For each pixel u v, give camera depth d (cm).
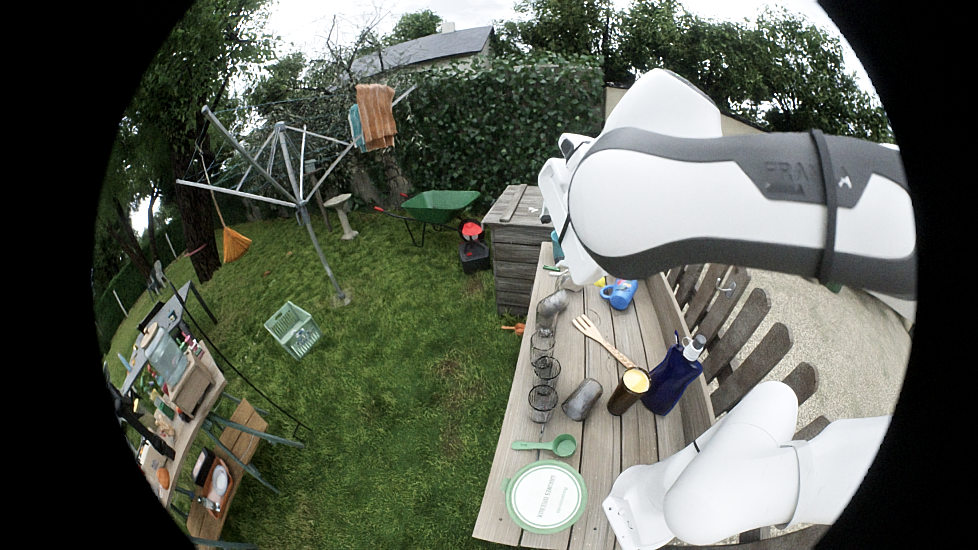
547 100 260.8
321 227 387.2
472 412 127.8
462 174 344.8
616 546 24.4
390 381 143.4
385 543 59.5
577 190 14.1
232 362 131.9
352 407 124.5
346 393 131.6
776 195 5.1
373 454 101.4
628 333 72.0
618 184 11.3
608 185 11.8
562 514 24.7
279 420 101.5
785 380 22.6
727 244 7.6
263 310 193.9
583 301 88.3
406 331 180.6
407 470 95.7
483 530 30.8
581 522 30.8
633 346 67.6
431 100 270.3
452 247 280.9
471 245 254.5
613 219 12.1
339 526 58.8
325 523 58.7
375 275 241.9
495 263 160.5
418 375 147.3
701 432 35.6
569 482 29.2
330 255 284.3
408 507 79.3
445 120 284.1
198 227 216.7
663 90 13.2
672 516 11.7
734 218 7.0
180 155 123.9
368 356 159.4
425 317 192.5
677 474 21.3
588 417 51.4
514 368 152.5
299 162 309.9
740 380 37.0
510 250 152.1
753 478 8.2
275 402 113.4
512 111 270.3
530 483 29.7
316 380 137.1
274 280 246.9
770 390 15.9
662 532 20.7
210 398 41.7
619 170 11.2
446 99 280.9
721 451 13.6
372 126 125.7
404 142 311.5
